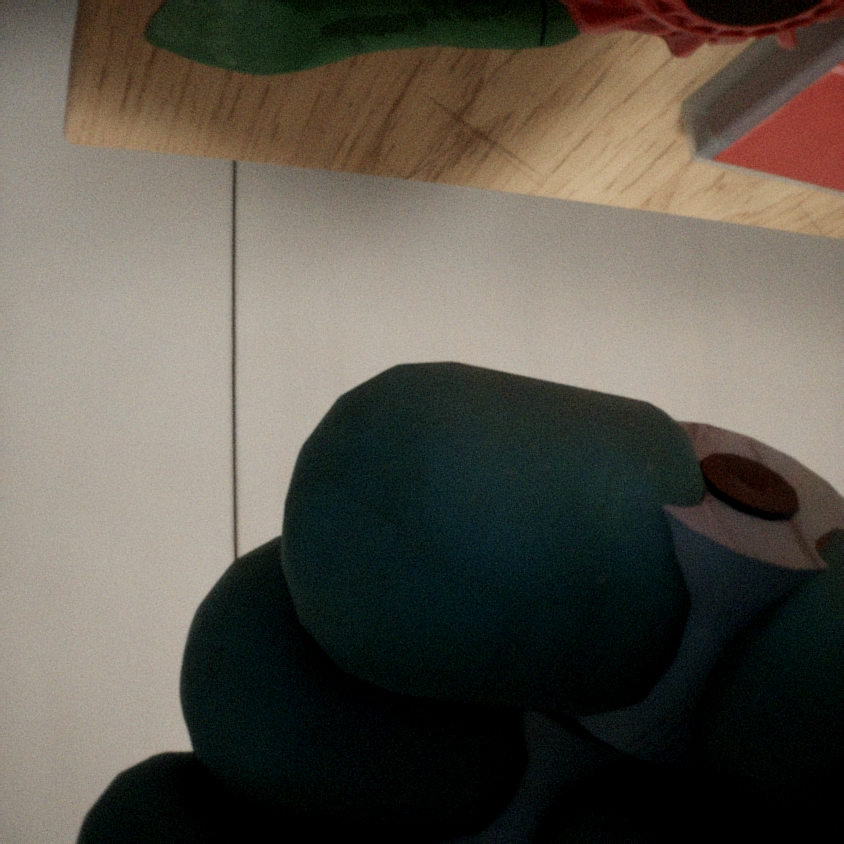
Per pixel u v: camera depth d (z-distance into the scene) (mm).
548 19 235
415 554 65
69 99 277
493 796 83
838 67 247
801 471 79
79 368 320
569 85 283
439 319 364
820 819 68
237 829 84
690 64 276
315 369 344
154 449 321
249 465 329
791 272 421
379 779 80
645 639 69
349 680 78
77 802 285
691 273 404
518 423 69
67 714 291
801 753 66
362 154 310
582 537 67
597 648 69
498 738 82
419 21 236
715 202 348
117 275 332
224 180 353
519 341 371
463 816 84
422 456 67
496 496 66
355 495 67
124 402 322
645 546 68
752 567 67
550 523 67
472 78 278
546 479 68
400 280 363
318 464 70
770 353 406
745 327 405
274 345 342
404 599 66
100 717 294
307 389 342
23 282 321
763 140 278
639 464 70
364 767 79
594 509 68
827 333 418
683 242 407
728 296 407
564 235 390
